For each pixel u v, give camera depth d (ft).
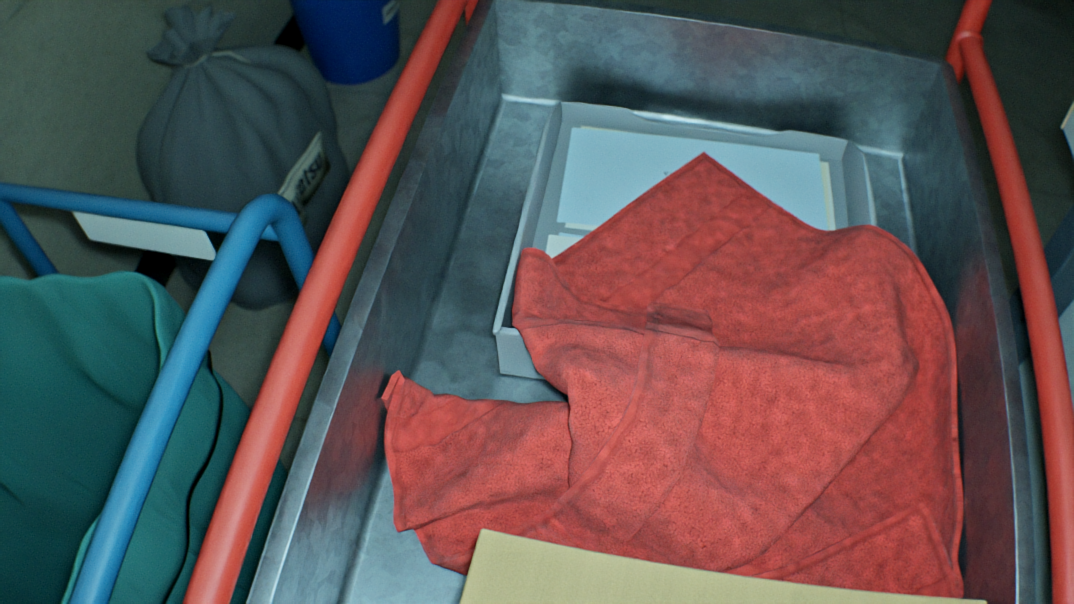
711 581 1.135
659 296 1.902
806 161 2.195
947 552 1.413
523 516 1.610
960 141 1.774
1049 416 1.229
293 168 4.140
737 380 1.596
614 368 1.522
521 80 2.354
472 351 1.889
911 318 1.761
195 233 1.904
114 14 3.768
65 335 1.897
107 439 2.358
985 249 1.567
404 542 1.608
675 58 2.172
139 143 3.856
